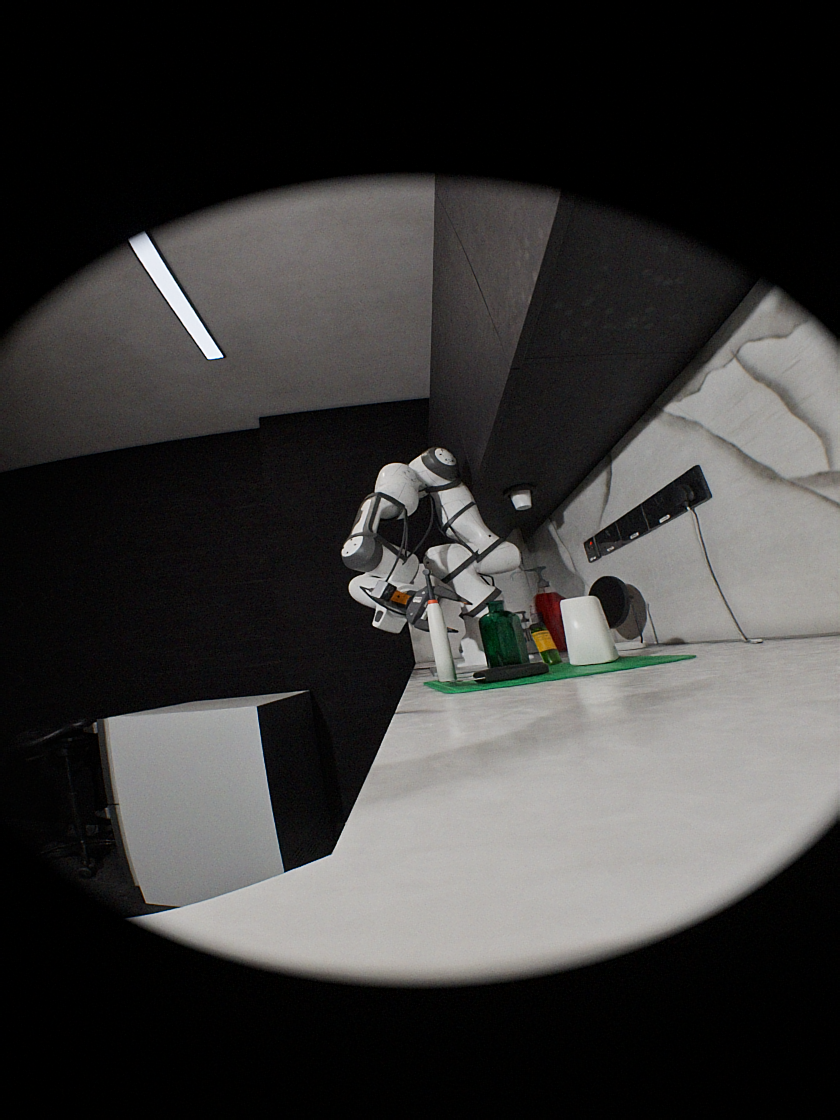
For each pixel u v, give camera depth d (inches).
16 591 91.63
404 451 93.58
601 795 5.51
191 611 90.09
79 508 96.39
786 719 7.52
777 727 7.13
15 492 97.92
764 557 26.71
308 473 92.58
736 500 28.25
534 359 27.79
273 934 2.99
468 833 4.87
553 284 21.02
